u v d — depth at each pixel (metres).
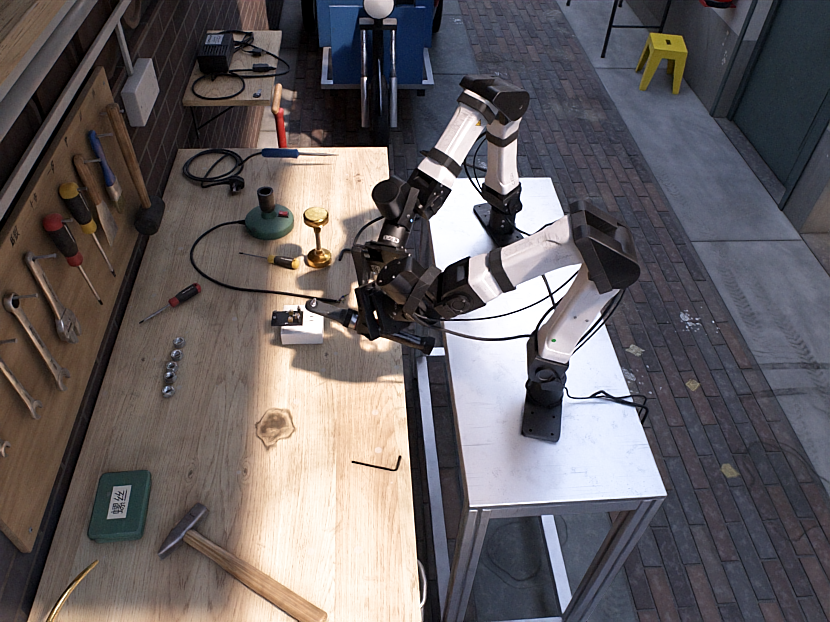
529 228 1.644
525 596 1.837
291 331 1.370
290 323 1.379
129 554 1.064
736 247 2.947
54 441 1.080
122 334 1.390
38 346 1.008
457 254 1.564
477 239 1.606
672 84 4.023
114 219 1.369
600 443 1.213
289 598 1.004
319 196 1.752
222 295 1.482
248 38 2.210
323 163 1.860
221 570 1.053
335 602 1.026
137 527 1.065
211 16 2.375
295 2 4.664
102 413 1.250
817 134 2.872
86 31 1.312
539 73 4.047
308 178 1.807
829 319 2.652
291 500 1.143
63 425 1.114
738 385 2.395
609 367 1.341
